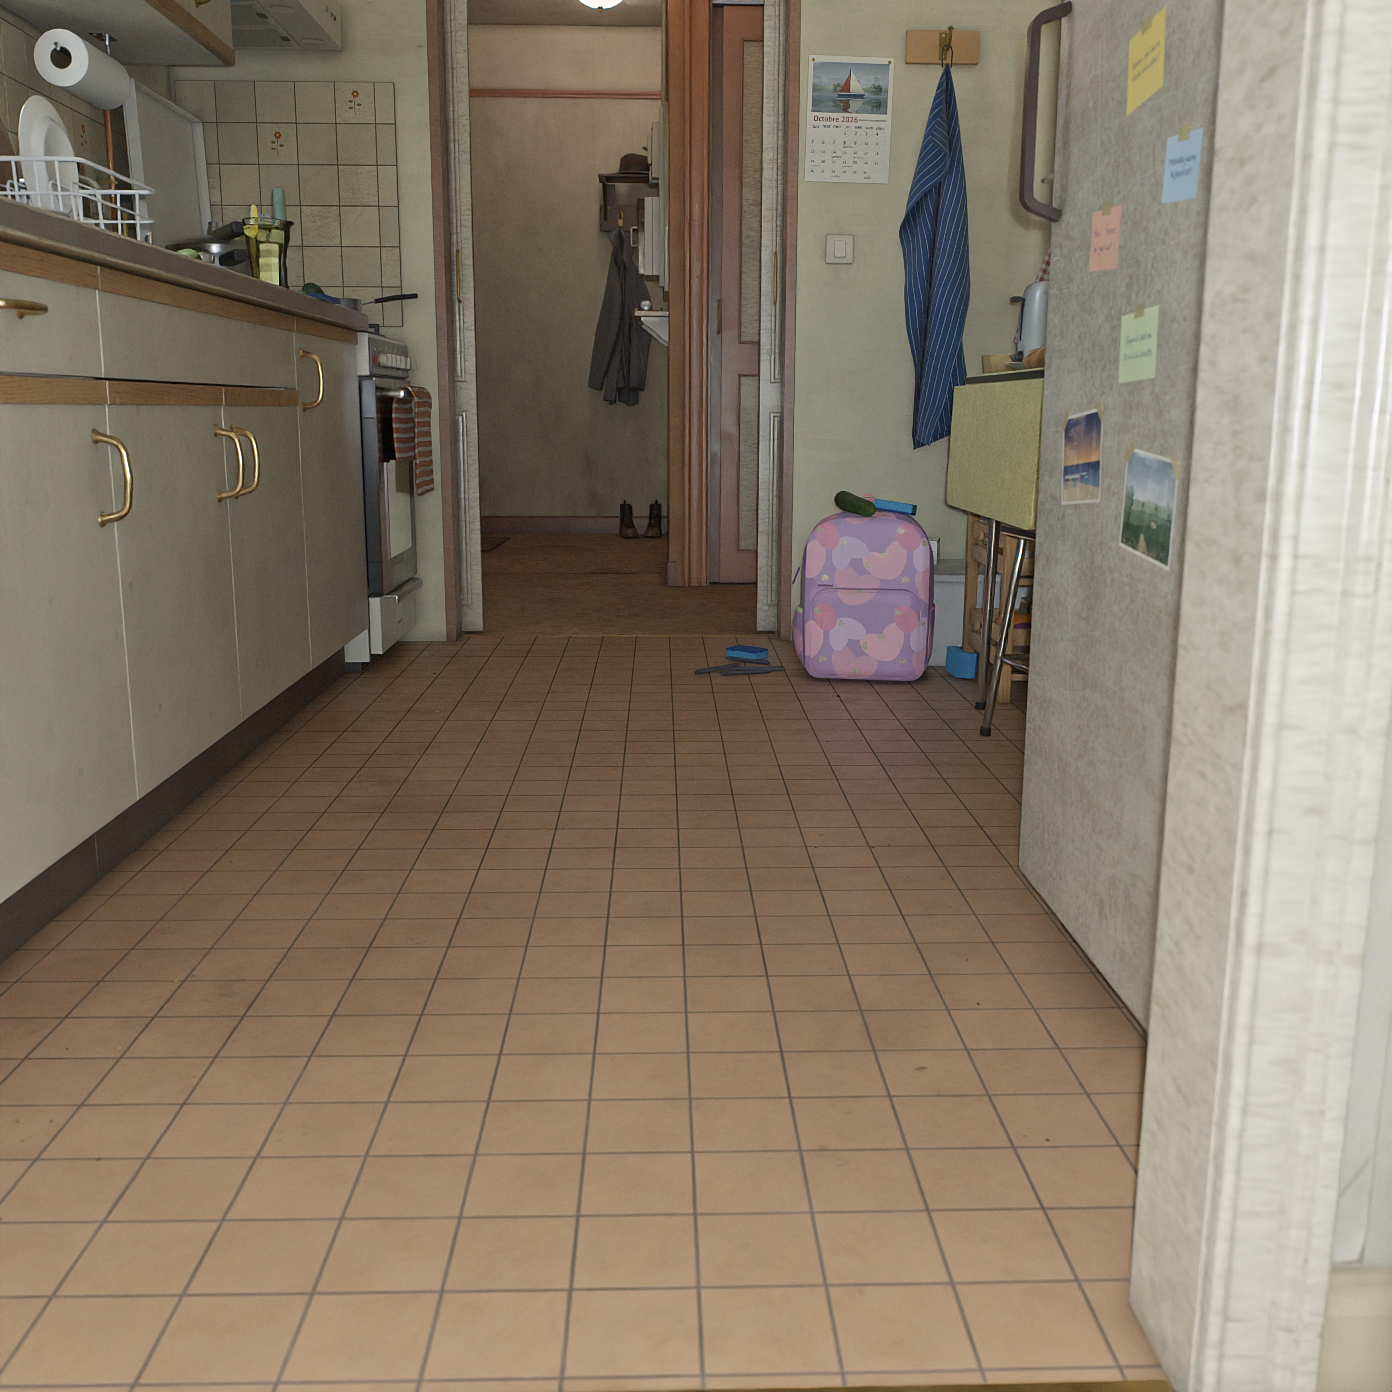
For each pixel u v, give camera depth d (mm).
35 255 1623
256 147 3743
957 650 3519
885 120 3789
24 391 1595
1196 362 1254
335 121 3738
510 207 7217
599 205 7230
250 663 2492
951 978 1654
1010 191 3840
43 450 1653
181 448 2133
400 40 3709
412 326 3860
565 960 1703
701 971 1671
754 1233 1139
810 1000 1591
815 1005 1577
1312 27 755
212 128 3730
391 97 3729
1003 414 2594
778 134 3914
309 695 3166
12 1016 1536
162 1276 1077
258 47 3642
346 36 3702
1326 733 820
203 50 3092
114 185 3205
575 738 2853
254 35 3523
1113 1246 1122
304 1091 1372
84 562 1771
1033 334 2856
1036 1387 956
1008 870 2044
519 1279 1077
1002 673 3201
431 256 3824
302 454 2858
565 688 3364
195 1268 1088
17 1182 1206
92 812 1795
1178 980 947
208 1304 1044
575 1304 1047
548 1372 972
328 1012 1552
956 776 2570
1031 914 1866
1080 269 1598
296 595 2809
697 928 1810
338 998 1589
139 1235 1130
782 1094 1371
